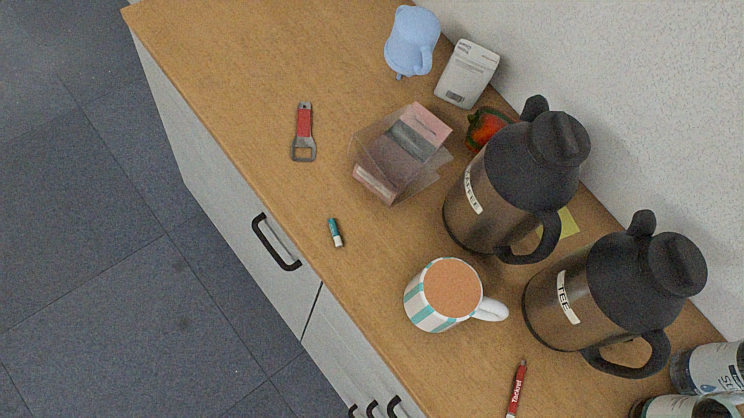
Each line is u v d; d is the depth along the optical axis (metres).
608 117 0.745
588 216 0.829
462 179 0.696
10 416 1.205
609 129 0.755
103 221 1.423
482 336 0.720
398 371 0.681
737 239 0.684
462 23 0.876
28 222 1.385
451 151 0.829
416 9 0.743
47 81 1.554
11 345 1.263
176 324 1.354
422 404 0.671
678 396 0.653
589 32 0.693
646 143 0.717
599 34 0.683
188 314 1.370
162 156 1.528
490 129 0.772
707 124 0.632
